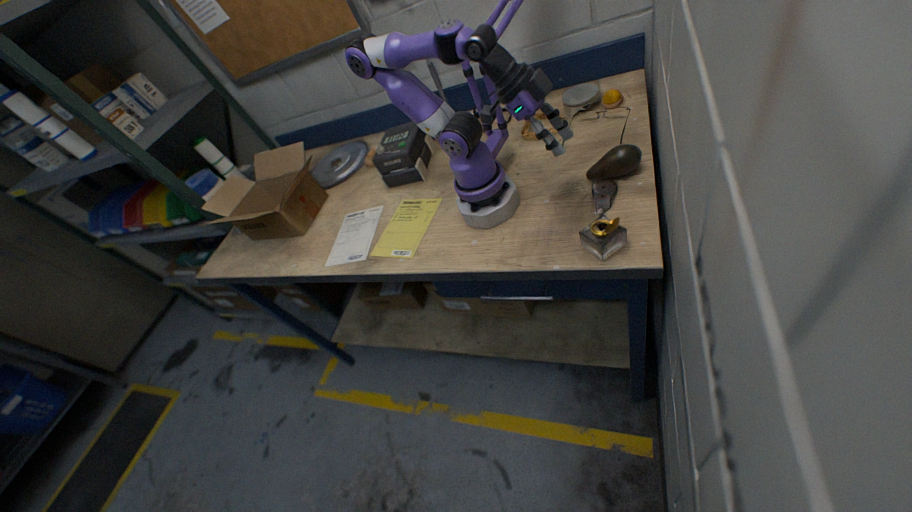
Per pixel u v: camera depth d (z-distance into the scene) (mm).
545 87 559
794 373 182
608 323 1279
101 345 2581
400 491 1415
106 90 1397
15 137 1582
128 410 2383
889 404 115
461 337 1479
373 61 648
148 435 2158
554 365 1481
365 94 1294
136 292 2774
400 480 1440
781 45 187
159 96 1405
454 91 1177
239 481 1726
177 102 1314
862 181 126
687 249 500
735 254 278
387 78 676
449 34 546
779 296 199
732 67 271
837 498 147
